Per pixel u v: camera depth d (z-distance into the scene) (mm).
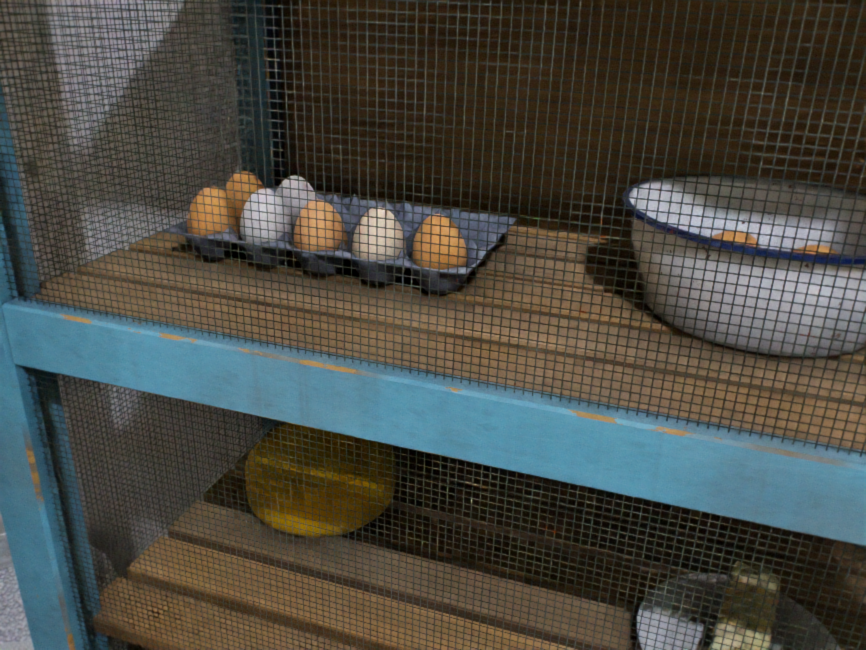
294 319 541
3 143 520
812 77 683
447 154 816
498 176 807
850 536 380
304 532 777
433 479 905
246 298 578
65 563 606
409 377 432
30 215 1055
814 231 623
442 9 761
